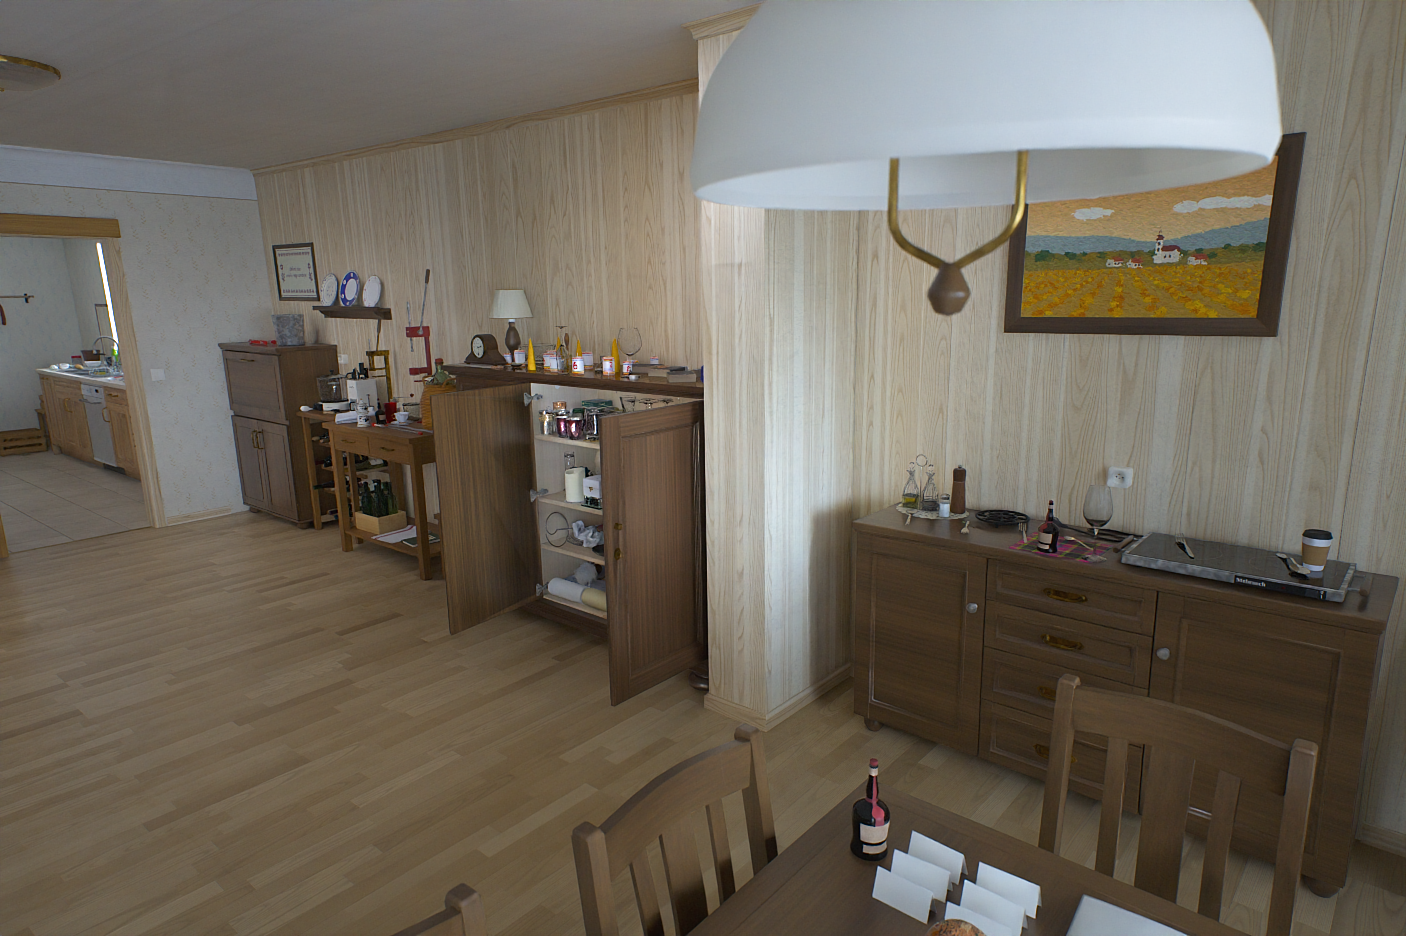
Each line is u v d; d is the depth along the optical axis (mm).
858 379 3528
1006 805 2865
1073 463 3035
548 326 4724
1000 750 2946
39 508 7046
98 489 7677
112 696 3772
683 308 4071
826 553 3542
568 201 4449
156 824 2869
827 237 3254
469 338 5212
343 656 4108
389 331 5775
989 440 3216
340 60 3423
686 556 3469
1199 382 2746
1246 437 2692
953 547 2900
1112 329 2852
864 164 824
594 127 4239
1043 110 455
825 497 3481
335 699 3683
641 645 3334
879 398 3481
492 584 4105
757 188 781
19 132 5037
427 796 2971
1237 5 494
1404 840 2617
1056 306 2962
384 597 4873
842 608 3700
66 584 5218
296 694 3738
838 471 3532
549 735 3347
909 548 3029
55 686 3885
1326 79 2433
